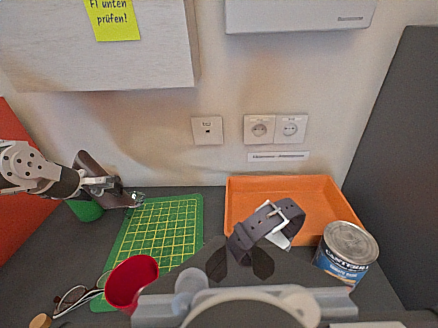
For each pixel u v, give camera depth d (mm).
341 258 335
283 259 129
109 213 583
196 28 409
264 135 543
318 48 430
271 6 342
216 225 533
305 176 592
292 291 79
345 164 605
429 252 360
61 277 438
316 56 439
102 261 464
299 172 627
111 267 448
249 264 171
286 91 484
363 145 540
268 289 82
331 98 491
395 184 433
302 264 122
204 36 422
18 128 510
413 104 386
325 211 551
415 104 382
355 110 507
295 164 609
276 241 186
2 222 468
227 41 427
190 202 601
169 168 630
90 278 433
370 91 479
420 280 378
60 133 567
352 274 344
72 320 372
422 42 365
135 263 373
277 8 344
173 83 382
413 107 386
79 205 519
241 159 604
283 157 593
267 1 339
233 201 596
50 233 534
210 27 413
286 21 354
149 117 532
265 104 504
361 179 551
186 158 606
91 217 553
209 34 420
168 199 616
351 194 600
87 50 353
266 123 522
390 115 444
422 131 369
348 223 391
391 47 426
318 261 394
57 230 541
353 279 354
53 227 550
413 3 383
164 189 659
